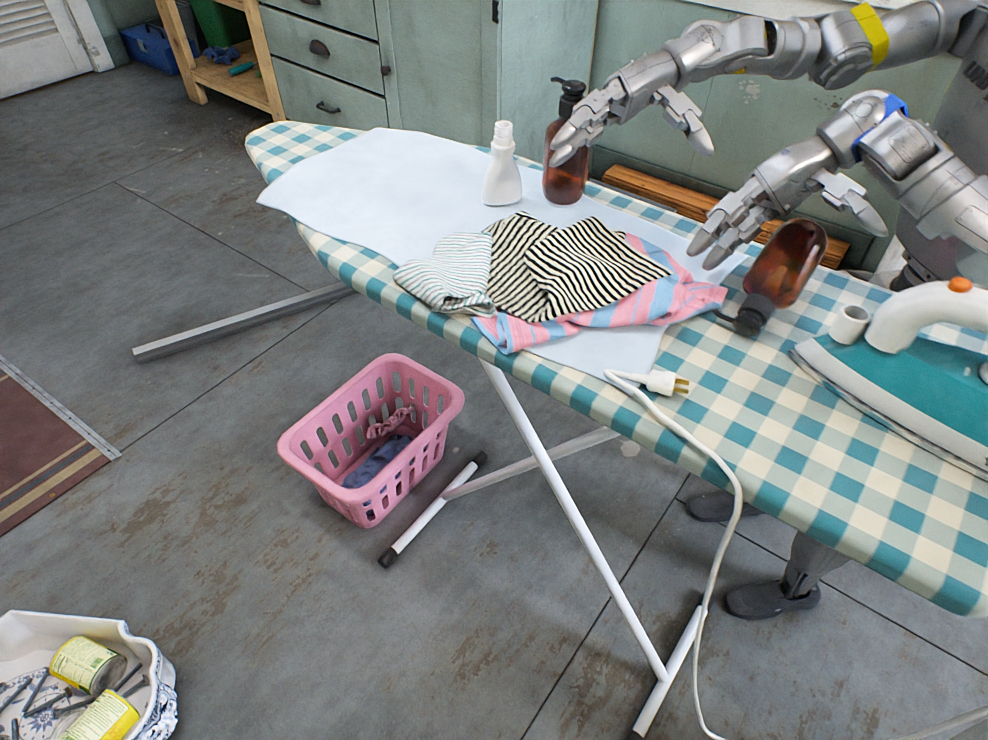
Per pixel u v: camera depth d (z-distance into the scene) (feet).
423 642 4.480
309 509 5.193
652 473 5.458
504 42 6.297
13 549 4.955
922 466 2.020
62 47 10.327
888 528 1.870
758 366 2.309
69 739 3.475
